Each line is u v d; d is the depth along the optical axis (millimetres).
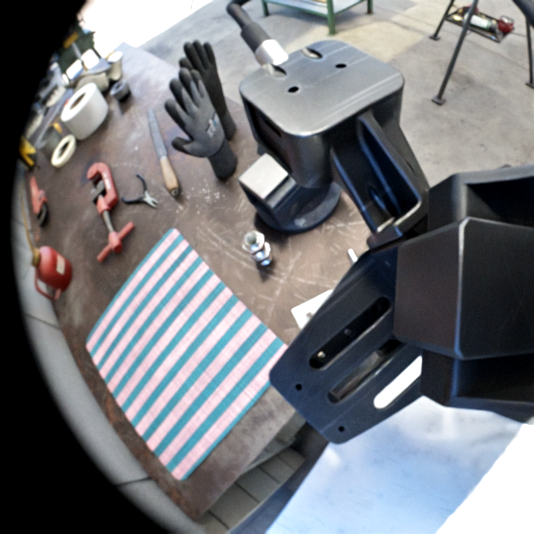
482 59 2172
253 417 422
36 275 386
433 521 375
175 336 466
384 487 408
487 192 79
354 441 445
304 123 93
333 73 106
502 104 1950
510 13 2619
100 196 565
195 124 465
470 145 1780
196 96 452
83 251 527
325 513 381
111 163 635
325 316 121
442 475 417
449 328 64
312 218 552
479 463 424
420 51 2179
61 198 591
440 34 2309
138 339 456
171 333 468
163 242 541
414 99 1933
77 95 640
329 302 122
